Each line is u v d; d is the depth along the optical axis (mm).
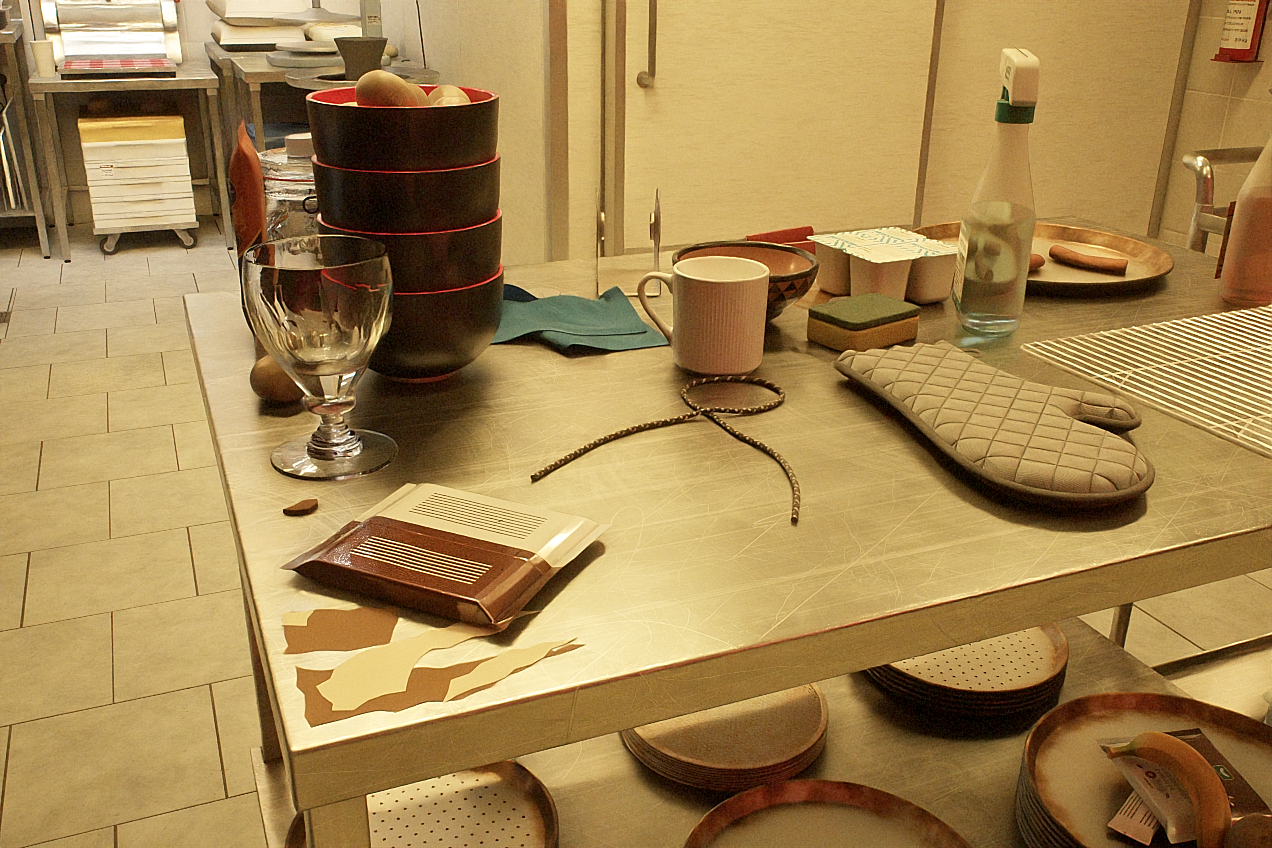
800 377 1022
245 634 2262
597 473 830
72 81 4565
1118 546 740
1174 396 993
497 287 974
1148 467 812
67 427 3199
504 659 612
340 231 914
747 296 985
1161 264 1373
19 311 4178
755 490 808
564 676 600
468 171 908
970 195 3968
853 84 3538
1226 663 1944
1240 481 835
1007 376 951
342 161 893
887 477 831
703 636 636
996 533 754
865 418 935
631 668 607
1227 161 1621
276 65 4415
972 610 687
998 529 759
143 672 2140
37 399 3389
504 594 649
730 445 880
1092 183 4160
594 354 1071
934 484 822
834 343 1090
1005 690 1499
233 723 2005
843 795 1264
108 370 3625
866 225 3738
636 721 616
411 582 653
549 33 3207
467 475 824
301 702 576
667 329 1038
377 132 873
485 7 3727
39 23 5122
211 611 2337
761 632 641
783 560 717
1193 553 750
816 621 652
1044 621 716
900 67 3581
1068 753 1361
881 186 3708
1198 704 1427
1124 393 952
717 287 976
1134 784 1272
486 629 638
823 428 914
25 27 5106
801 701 1502
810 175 3592
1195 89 4141
